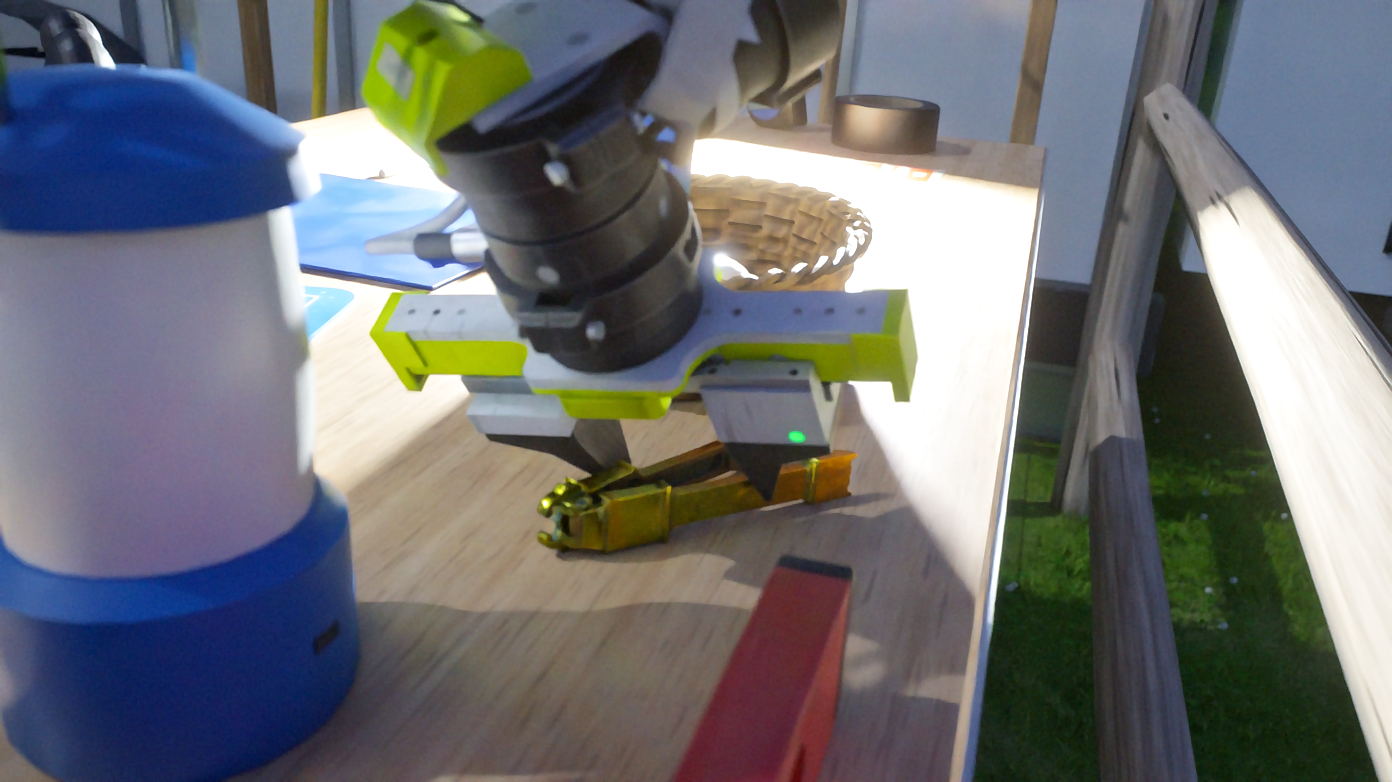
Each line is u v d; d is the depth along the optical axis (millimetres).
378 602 383
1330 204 2084
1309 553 531
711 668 360
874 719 342
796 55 325
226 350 268
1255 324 717
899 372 355
